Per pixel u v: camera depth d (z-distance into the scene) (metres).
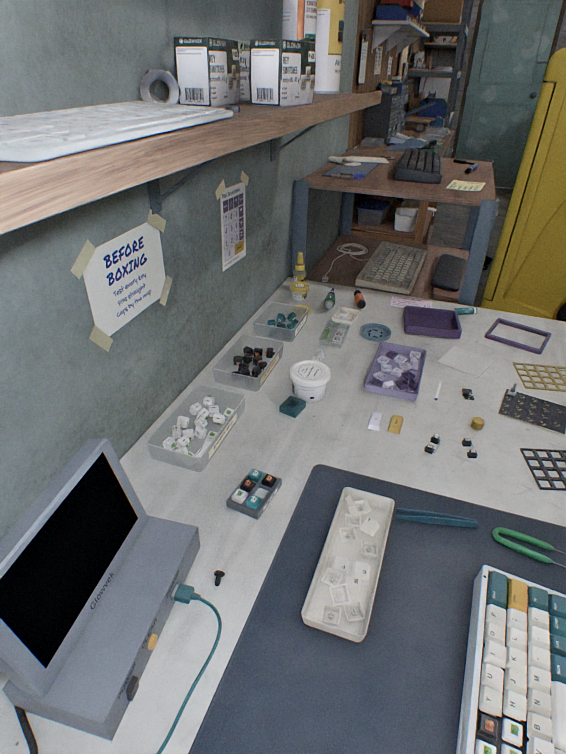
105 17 0.452
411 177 1.094
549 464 0.638
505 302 2.643
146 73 0.457
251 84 0.561
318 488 0.592
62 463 0.530
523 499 0.585
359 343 0.903
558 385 0.798
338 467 0.627
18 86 0.381
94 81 0.457
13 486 0.467
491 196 1.002
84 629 0.404
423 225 2.607
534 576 0.492
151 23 0.516
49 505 0.380
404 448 0.660
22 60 0.379
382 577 0.490
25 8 0.370
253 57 0.545
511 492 0.595
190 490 0.588
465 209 4.721
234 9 0.676
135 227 0.569
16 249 0.414
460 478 0.614
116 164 0.242
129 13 0.481
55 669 0.371
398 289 1.219
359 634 0.438
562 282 2.468
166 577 0.449
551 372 0.830
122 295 0.570
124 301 0.576
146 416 0.682
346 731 0.373
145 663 0.410
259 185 0.898
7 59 0.366
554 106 2.116
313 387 0.725
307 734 0.371
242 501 0.558
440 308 1.040
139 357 0.635
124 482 0.470
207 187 0.713
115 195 0.523
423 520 0.547
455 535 0.535
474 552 0.517
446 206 4.799
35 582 0.359
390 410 0.732
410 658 0.422
